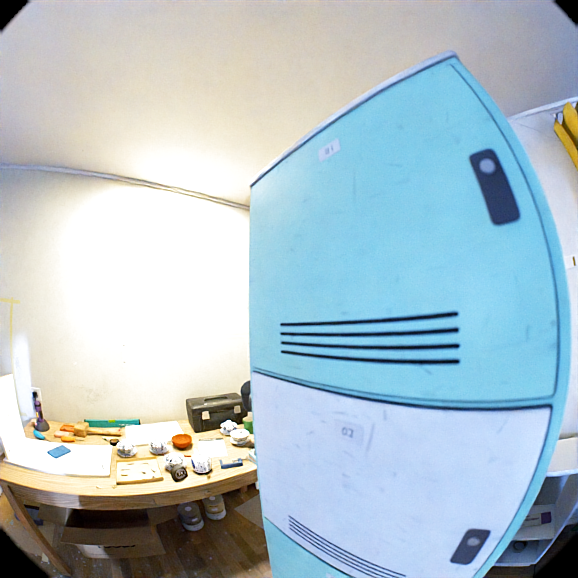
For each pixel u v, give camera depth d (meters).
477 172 0.112
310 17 0.444
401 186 0.163
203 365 1.467
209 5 0.348
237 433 1.034
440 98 0.128
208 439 1.037
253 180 0.365
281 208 0.290
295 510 0.204
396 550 0.095
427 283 0.143
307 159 0.259
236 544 0.706
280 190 0.297
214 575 0.418
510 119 0.645
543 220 0.079
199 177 1.442
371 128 0.187
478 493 0.073
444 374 0.124
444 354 0.127
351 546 0.130
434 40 0.431
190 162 1.265
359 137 0.199
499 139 0.095
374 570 0.095
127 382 1.103
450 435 0.109
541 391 0.067
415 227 0.153
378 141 0.181
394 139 0.168
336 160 0.222
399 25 0.416
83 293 1.017
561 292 0.068
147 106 0.755
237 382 1.603
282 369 0.256
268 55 0.619
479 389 0.102
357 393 0.180
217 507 0.952
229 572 0.463
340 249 0.209
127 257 1.246
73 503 0.270
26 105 0.318
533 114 0.513
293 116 0.981
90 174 1.067
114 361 1.079
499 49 0.307
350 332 0.191
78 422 0.728
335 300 0.208
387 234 0.172
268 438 0.263
